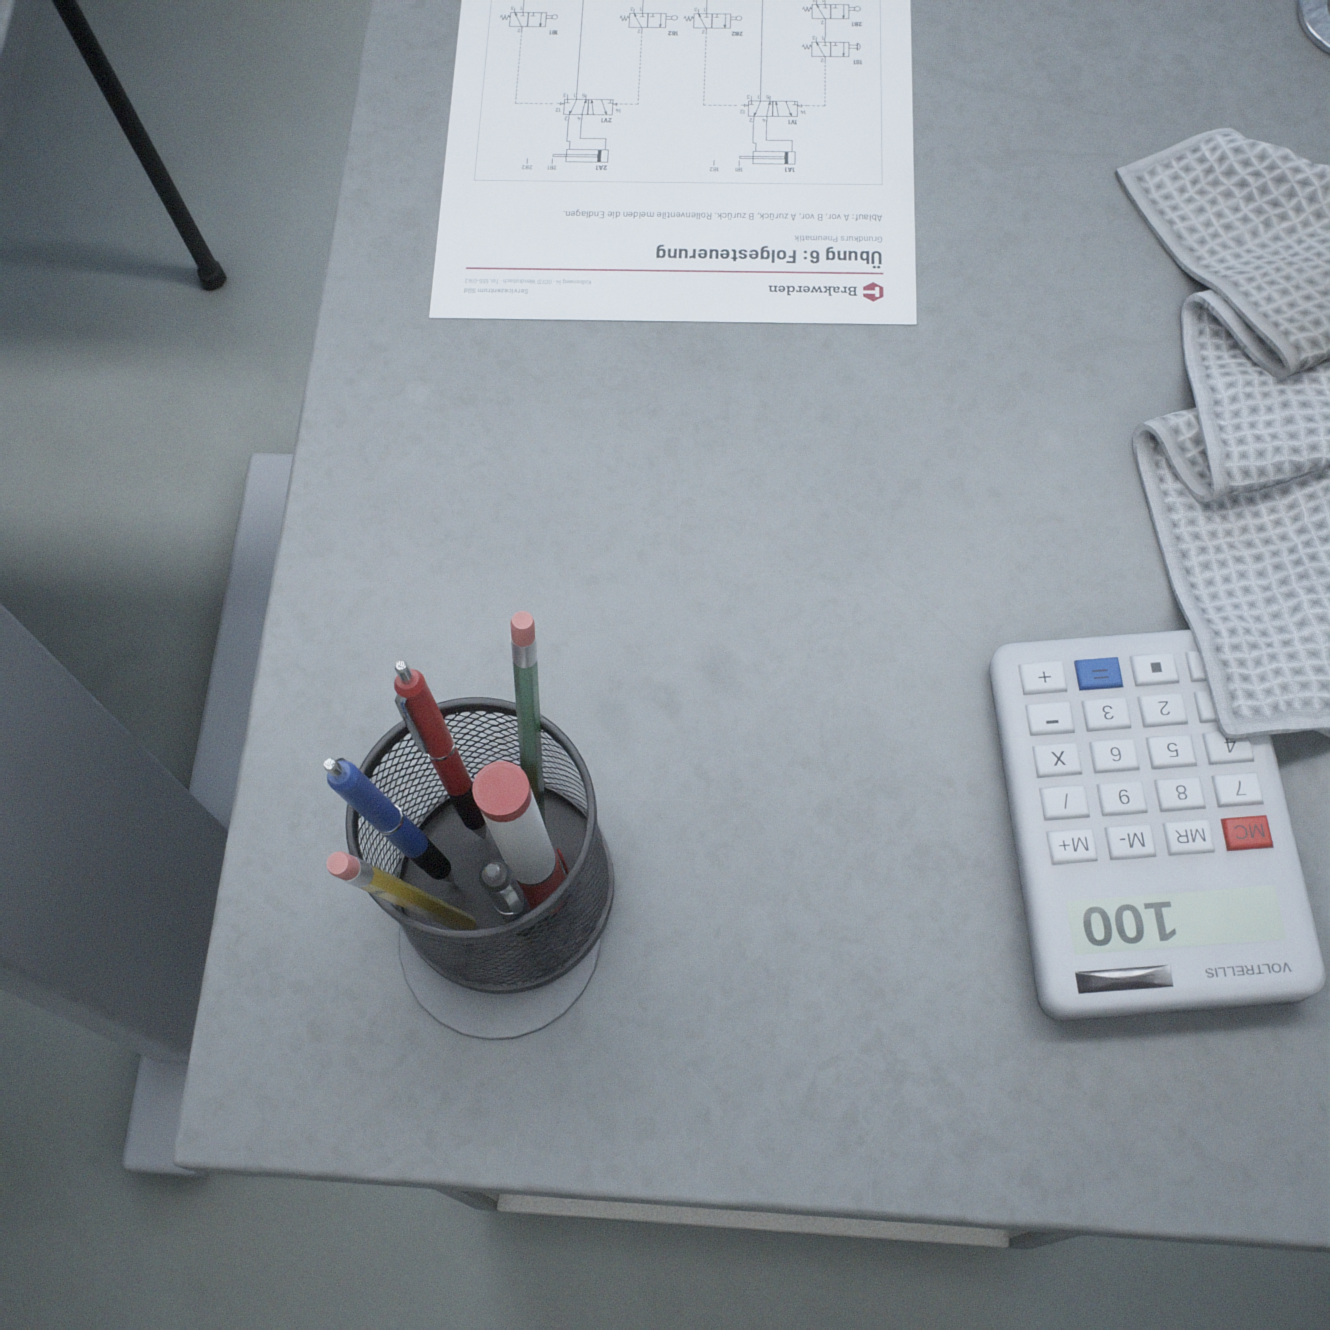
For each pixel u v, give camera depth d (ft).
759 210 2.486
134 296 5.305
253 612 4.754
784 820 2.149
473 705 1.879
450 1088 2.040
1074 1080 2.022
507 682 2.229
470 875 2.125
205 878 4.251
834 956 2.085
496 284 2.452
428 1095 2.037
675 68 2.585
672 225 2.481
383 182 2.526
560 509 2.319
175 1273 4.243
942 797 2.155
